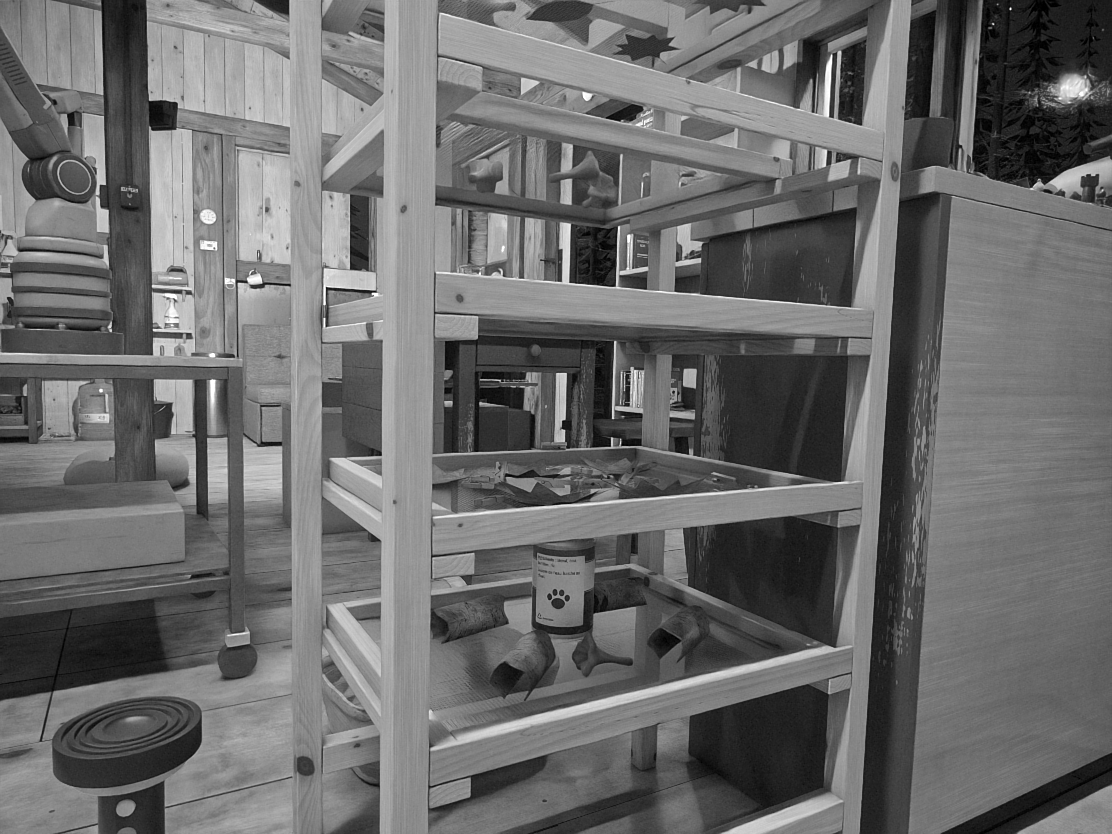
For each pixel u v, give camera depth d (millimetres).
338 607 900
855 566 801
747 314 688
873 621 899
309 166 837
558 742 625
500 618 895
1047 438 961
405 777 559
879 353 785
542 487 780
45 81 5170
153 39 5464
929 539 855
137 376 1311
